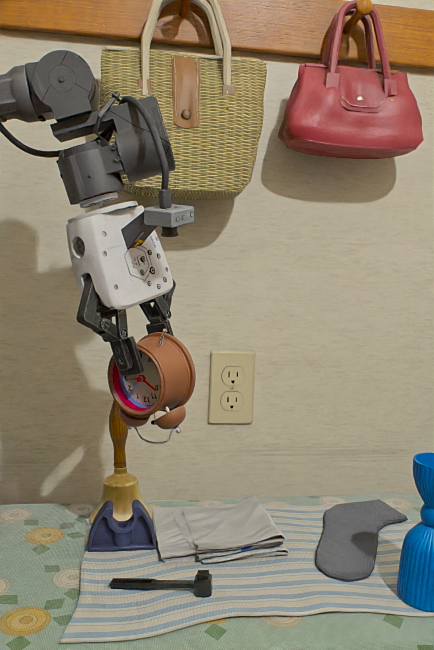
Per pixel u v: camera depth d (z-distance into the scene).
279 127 0.928
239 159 0.822
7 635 0.583
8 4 0.830
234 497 0.991
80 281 0.641
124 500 0.808
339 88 0.841
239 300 0.951
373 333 0.994
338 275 0.972
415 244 0.986
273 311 0.962
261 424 0.983
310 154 0.940
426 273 0.996
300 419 0.992
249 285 0.951
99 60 0.874
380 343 0.998
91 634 0.586
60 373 0.921
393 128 0.853
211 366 0.953
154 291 0.670
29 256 0.892
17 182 0.877
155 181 0.804
